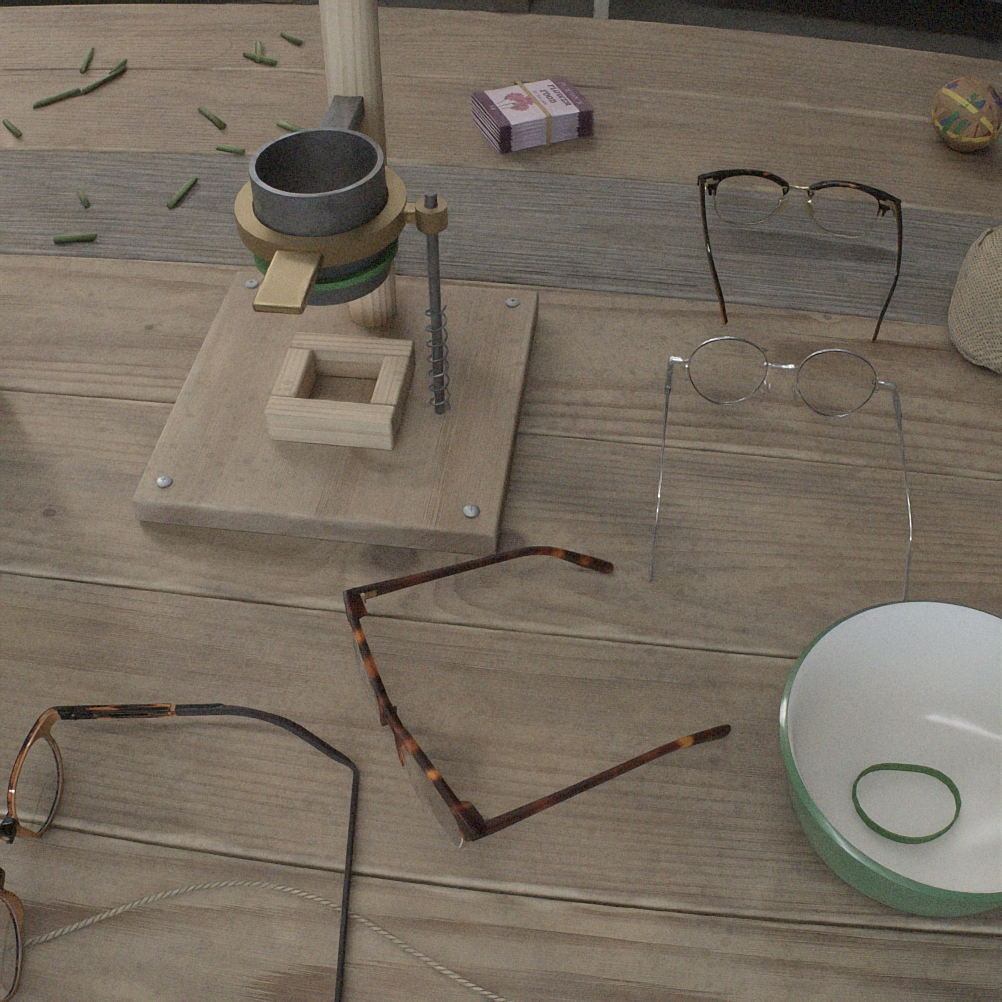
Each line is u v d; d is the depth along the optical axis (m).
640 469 0.681
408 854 0.523
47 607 0.614
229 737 0.563
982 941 0.490
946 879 0.496
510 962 0.489
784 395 0.723
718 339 0.686
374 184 0.564
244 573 0.630
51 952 0.488
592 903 0.512
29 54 1.048
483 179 0.883
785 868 0.517
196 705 0.527
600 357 0.746
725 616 0.611
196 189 0.879
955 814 0.520
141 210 0.861
